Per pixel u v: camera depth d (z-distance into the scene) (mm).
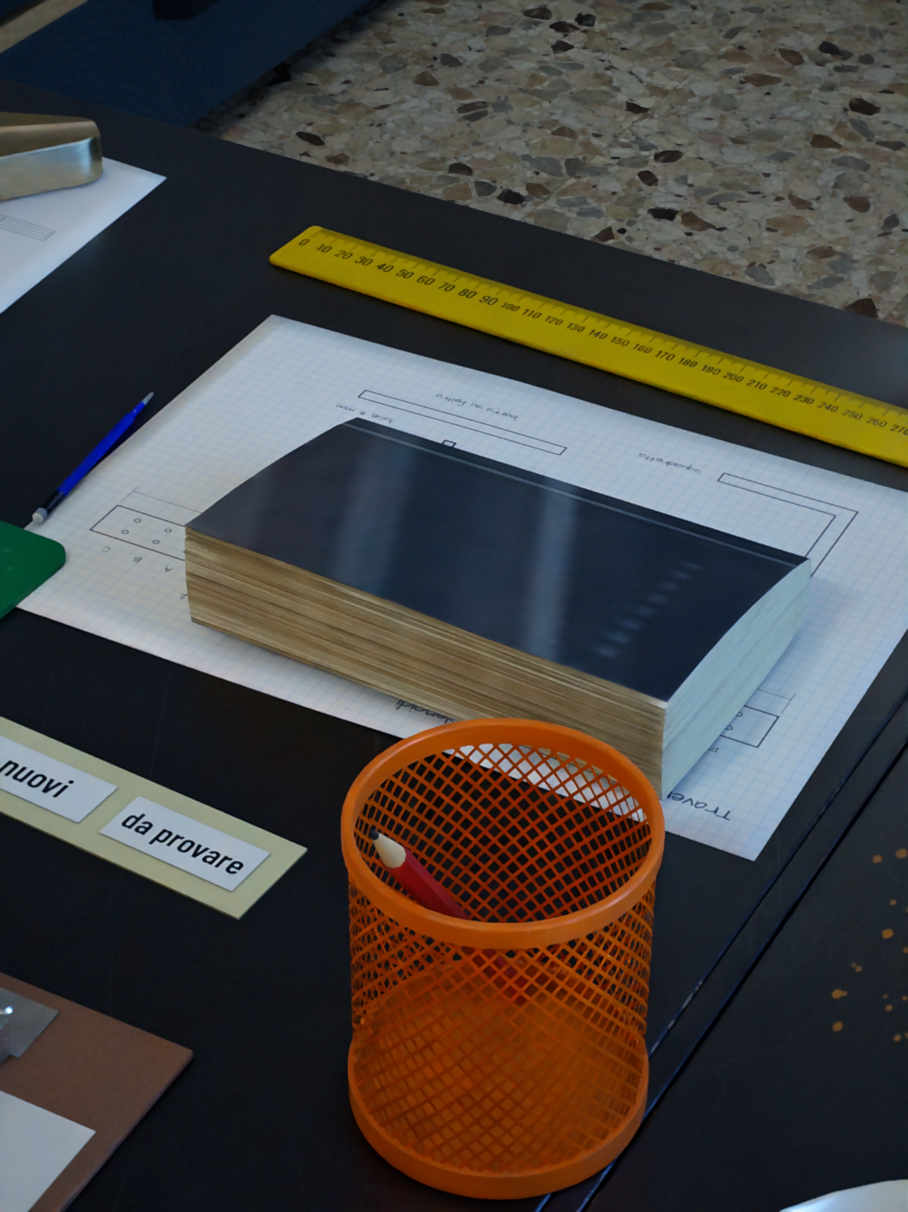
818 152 2864
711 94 2976
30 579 920
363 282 1085
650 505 961
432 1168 700
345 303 1078
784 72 3022
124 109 2687
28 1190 701
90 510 959
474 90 2983
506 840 817
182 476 976
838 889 800
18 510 959
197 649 893
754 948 779
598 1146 705
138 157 1180
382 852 632
